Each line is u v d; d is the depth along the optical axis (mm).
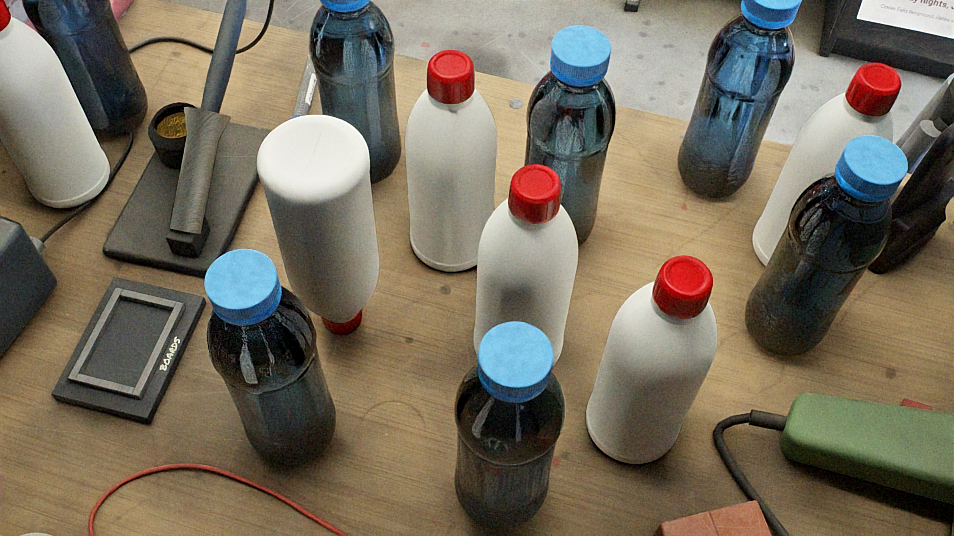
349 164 573
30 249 706
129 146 841
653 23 2336
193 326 739
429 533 657
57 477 672
